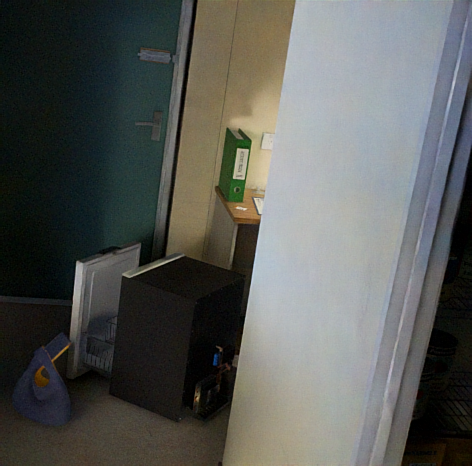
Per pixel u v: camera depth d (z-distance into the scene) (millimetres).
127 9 4535
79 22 4511
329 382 2360
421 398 2986
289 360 2724
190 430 3893
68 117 4660
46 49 4523
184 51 4599
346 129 2373
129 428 3832
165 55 4612
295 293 2713
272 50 4697
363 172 2228
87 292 4058
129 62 4626
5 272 4875
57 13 4475
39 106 4612
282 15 4645
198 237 4969
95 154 4753
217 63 4663
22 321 4669
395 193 2022
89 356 4120
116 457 3609
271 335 2940
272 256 2998
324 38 2615
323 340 2431
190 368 3883
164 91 4712
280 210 2943
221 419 4024
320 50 2645
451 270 2834
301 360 2608
